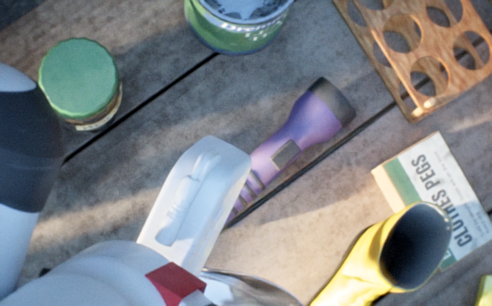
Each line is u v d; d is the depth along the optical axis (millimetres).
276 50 1175
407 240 1088
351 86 1177
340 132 1169
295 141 1125
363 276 1028
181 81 1164
